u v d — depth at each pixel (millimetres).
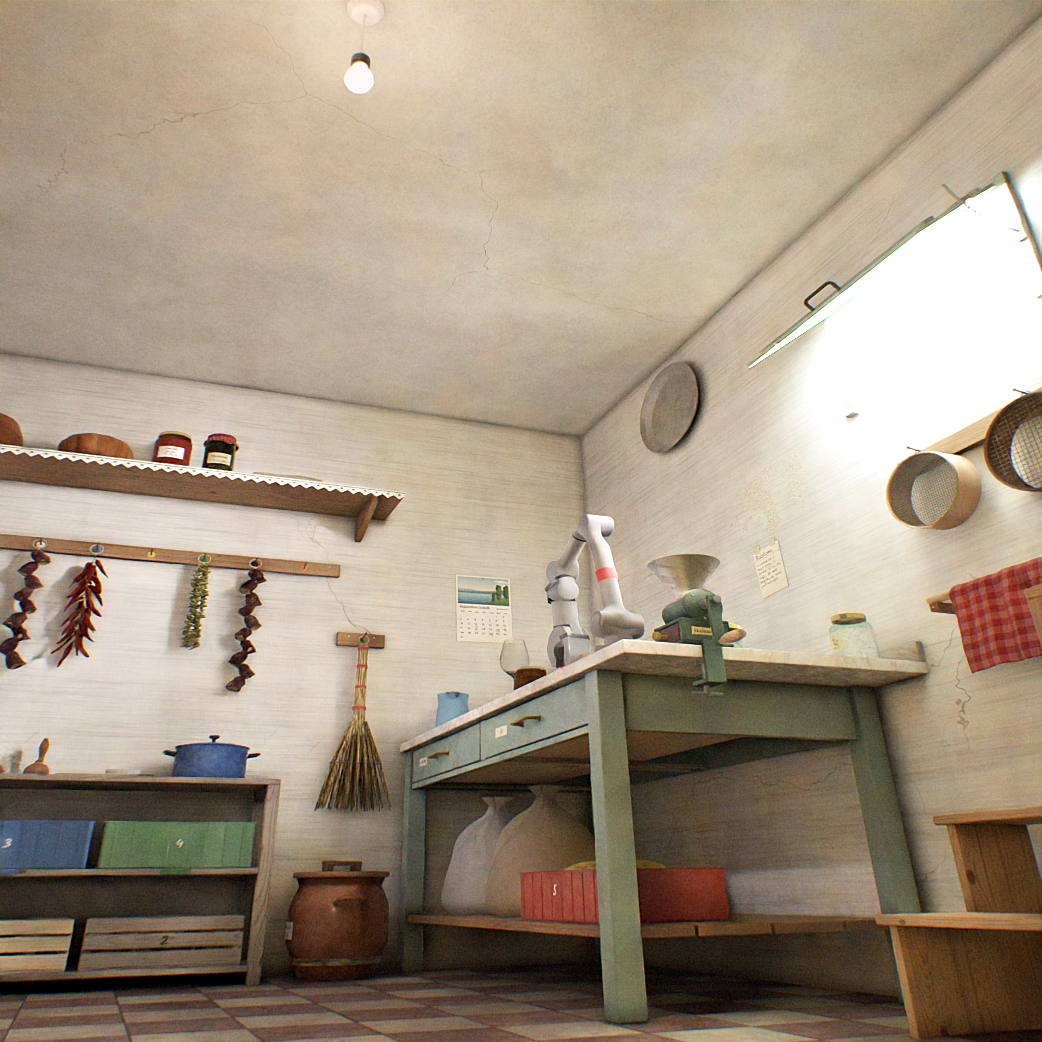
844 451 2709
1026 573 1963
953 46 2410
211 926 2732
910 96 2561
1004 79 2400
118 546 3465
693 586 2207
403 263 3212
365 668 3496
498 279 3304
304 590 3645
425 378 3937
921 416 2454
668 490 3606
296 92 2519
